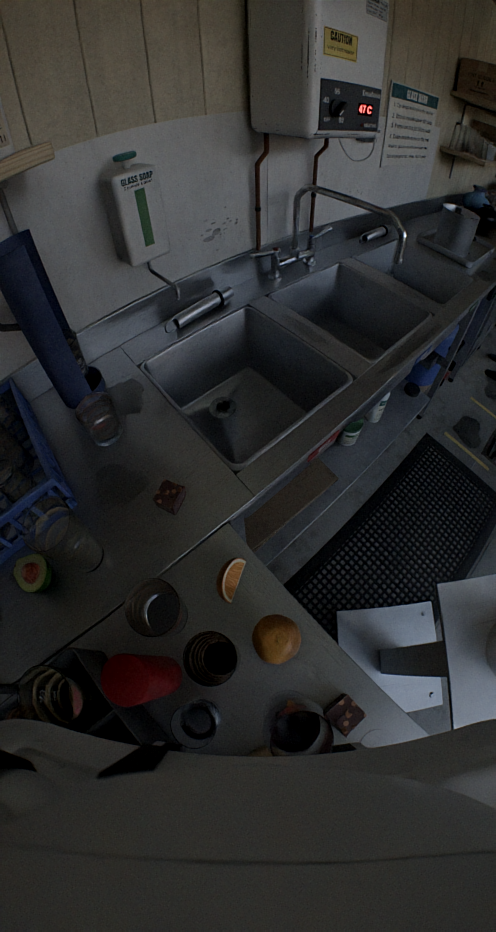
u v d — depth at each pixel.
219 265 0.936
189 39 0.426
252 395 1.080
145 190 0.569
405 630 1.201
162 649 0.466
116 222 0.602
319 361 0.846
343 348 0.844
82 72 0.372
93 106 0.441
